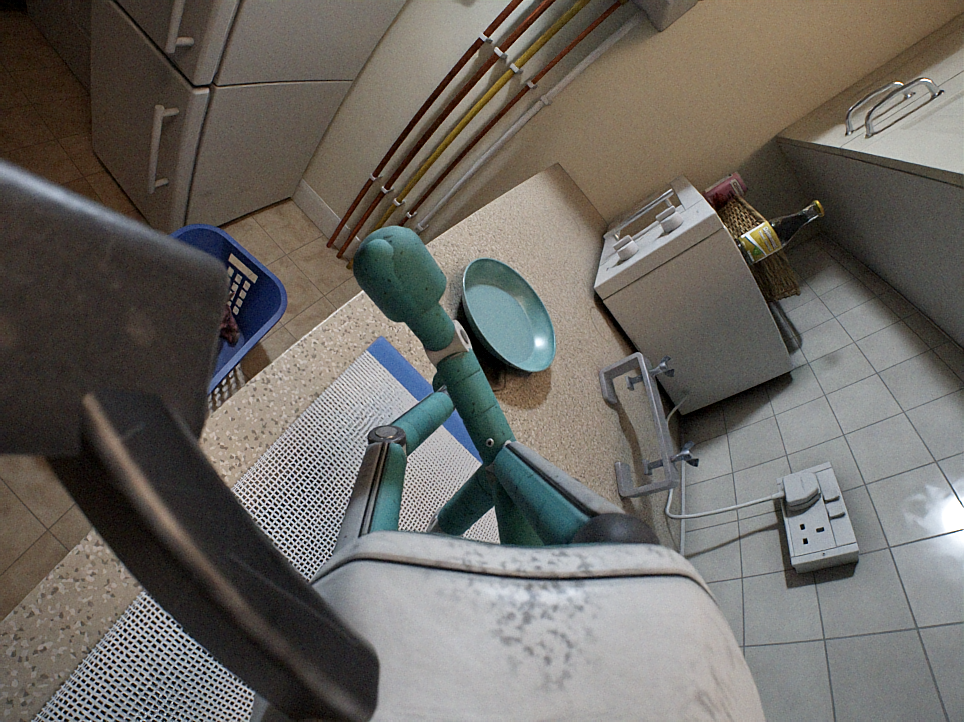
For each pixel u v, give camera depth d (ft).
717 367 2.079
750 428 1.926
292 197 4.668
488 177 3.616
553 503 0.222
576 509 0.197
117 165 2.699
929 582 0.724
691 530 1.753
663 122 2.672
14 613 0.283
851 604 0.894
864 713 0.628
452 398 0.409
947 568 0.702
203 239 2.845
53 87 2.588
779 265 1.848
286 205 4.575
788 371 1.877
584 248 2.525
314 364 0.832
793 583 1.134
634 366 1.727
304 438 0.744
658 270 1.908
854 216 1.698
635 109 2.702
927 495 0.897
